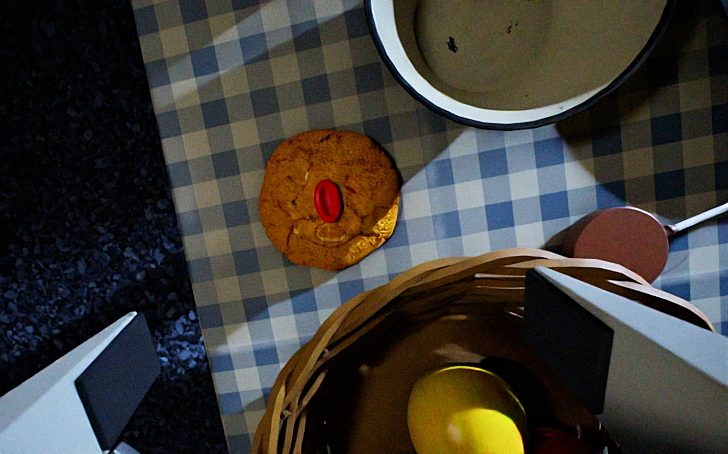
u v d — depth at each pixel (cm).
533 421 29.6
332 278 30.1
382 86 27.6
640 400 6.9
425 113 27.6
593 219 26.2
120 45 101.5
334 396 29.7
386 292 21.5
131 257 110.9
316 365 23.9
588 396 8.1
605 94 21.3
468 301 26.3
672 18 25.3
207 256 30.9
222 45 28.3
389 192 27.7
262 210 29.0
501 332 28.8
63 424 8.1
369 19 21.9
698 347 6.1
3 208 111.2
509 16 25.8
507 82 26.4
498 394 24.4
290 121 28.6
